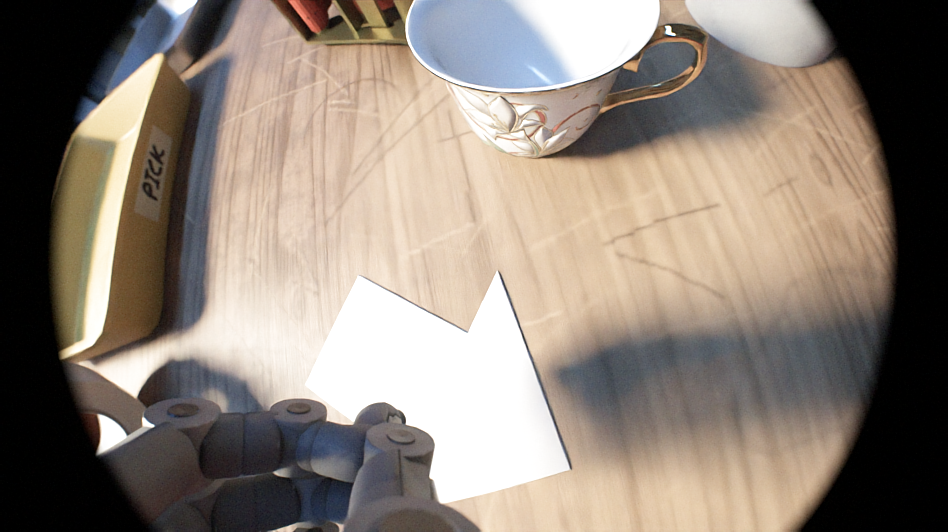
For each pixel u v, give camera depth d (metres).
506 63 0.149
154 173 0.202
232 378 0.163
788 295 0.116
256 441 0.060
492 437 0.127
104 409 0.132
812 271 0.115
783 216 0.124
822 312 0.110
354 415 0.142
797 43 0.124
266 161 0.201
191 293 0.187
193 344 0.176
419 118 0.181
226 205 0.200
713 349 0.118
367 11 0.184
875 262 0.108
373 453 0.064
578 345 0.131
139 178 0.187
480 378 0.135
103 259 0.223
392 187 0.172
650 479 0.111
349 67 0.208
